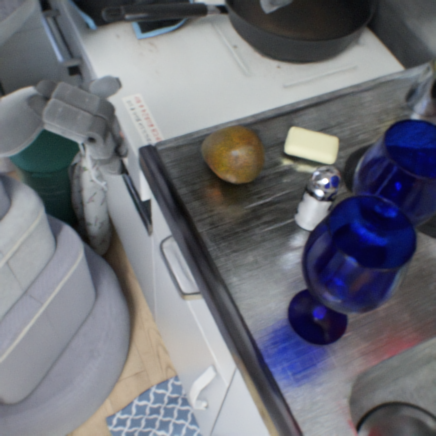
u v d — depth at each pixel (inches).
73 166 52.17
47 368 46.47
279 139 29.17
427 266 25.50
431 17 33.20
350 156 28.71
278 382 21.87
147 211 34.72
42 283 39.70
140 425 50.77
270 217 26.31
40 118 14.62
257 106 31.57
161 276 38.19
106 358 48.75
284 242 25.58
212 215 26.09
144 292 50.82
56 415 46.08
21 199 35.94
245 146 24.79
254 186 27.27
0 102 15.27
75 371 47.01
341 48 32.17
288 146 27.99
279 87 32.61
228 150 24.90
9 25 22.99
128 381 53.98
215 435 39.29
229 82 32.49
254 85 32.52
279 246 25.43
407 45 35.89
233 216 26.16
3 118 14.49
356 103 31.21
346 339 23.14
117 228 54.17
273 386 21.53
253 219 26.16
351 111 30.81
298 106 30.37
